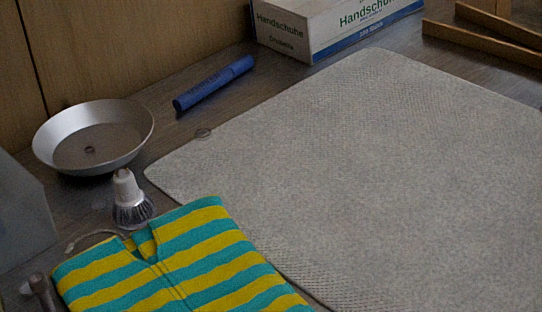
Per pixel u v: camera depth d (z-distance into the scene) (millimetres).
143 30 1034
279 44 1099
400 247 755
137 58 1045
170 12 1052
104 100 976
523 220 772
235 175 876
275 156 898
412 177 842
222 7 1110
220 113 992
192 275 729
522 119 911
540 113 914
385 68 1036
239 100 1013
